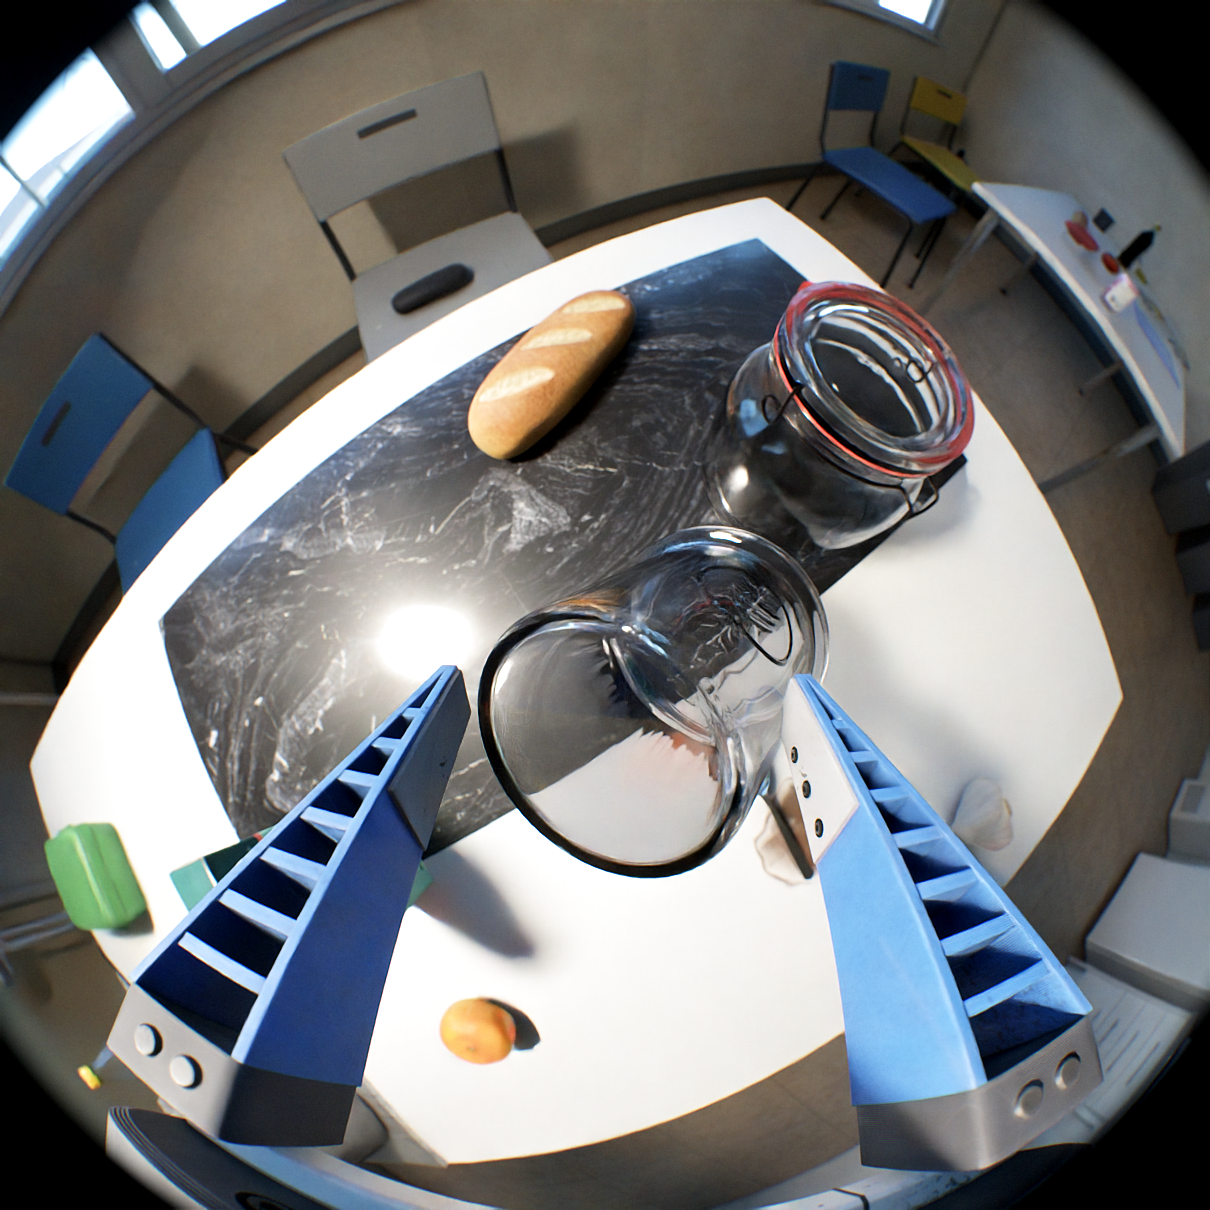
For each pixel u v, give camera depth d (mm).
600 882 275
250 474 338
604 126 858
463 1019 220
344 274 923
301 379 1142
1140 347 381
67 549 792
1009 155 847
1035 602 298
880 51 579
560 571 313
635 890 273
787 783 284
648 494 321
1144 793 822
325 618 311
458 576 314
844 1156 582
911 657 296
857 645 299
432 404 340
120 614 319
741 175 1256
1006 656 291
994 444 327
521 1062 241
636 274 363
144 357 651
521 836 282
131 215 332
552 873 277
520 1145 212
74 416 390
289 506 329
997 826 221
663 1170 666
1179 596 968
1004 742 278
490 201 971
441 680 89
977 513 315
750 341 345
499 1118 223
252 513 331
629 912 270
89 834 225
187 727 298
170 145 267
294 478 335
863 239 1283
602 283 361
